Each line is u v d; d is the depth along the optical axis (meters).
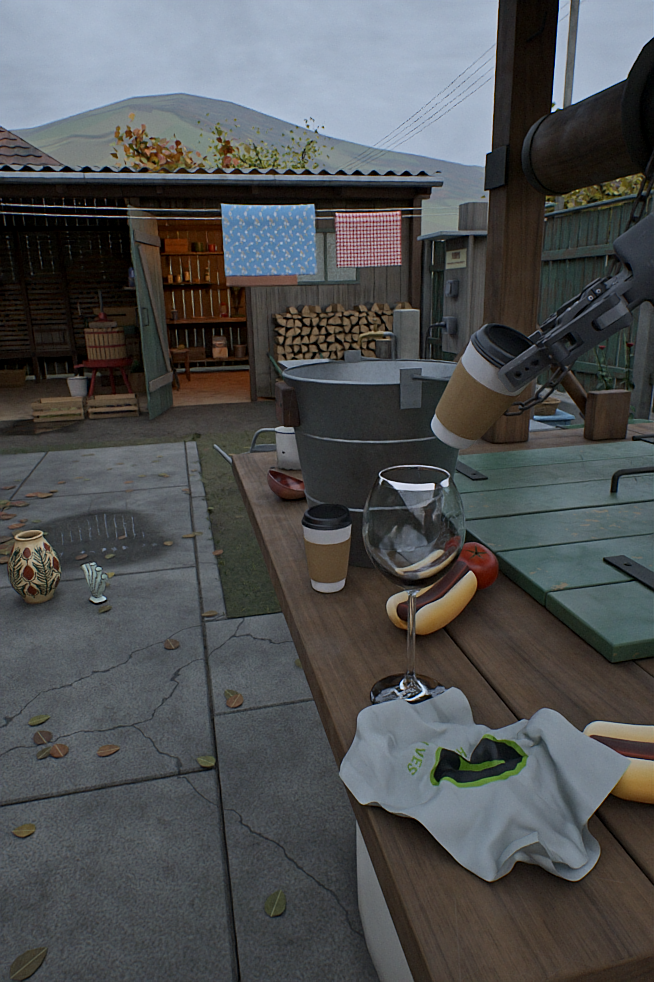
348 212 7.222
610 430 1.633
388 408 0.811
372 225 4.351
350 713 0.601
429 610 0.699
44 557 2.636
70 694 2.064
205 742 1.827
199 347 10.188
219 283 10.515
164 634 2.415
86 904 1.348
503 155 1.432
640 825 0.470
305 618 0.778
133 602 2.675
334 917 1.306
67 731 1.888
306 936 1.269
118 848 1.483
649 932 0.391
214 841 1.495
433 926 0.398
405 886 0.425
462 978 0.368
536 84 1.399
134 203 6.609
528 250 1.500
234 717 1.931
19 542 2.616
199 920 1.307
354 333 7.363
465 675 0.655
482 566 0.813
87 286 9.543
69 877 1.412
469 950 0.383
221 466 4.756
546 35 1.376
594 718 0.587
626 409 1.626
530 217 1.479
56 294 9.546
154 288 6.665
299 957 1.229
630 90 0.965
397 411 0.813
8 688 2.105
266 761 1.746
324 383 0.818
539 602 0.795
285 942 1.258
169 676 2.148
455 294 2.677
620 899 0.412
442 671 0.663
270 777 1.688
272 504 1.202
